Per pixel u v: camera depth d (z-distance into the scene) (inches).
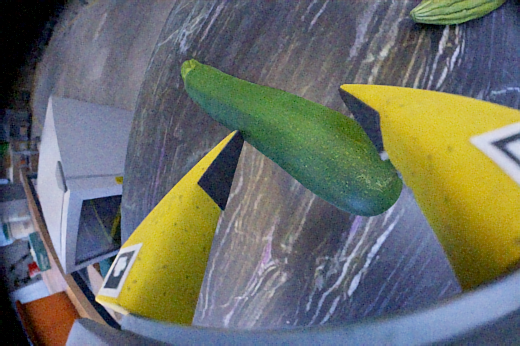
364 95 2.59
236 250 6.72
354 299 5.83
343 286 5.87
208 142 6.48
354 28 4.74
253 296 6.83
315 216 5.83
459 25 3.72
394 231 5.27
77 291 16.48
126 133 22.01
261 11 5.37
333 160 3.46
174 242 2.03
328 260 5.90
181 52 6.41
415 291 5.26
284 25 5.26
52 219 14.65
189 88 4.95
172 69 6.61
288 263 6.26
